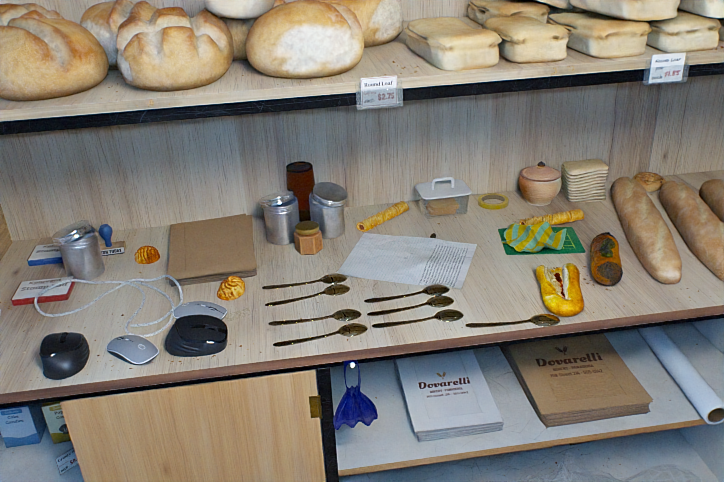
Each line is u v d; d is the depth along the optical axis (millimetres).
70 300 1494
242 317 1406
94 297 1501
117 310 1450
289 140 1757
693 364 1759
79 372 1267
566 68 1220
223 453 1389
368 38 1389
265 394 1338
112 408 1302
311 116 1737
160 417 1327
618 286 1448
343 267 1568
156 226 1809
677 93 1854
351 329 1334
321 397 1361
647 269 1483
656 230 1521
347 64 1204
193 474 1402
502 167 1877
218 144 1735
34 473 1524
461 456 1528
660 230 1528
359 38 1208
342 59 1197
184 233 1694
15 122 1134
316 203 1660
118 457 1355
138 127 1687
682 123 1896
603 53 1238
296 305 1437
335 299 1451
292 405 1360
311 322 1379
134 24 1155
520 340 1369
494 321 1354
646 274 1486
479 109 1793
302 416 1376
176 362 1281
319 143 1772
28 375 1266
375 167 1823
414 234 1701
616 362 1707
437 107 1774
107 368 1274
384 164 1823
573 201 1821
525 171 1811
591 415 1583
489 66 1221
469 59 1209
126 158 1717
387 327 1352
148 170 1739
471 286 1473
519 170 1888
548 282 1414
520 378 1704
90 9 1326
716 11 1238
